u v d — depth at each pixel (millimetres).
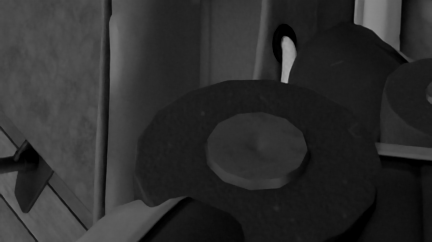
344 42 108
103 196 224
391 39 230
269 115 51
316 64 108
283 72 191
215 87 55
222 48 259
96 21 339
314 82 108
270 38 192
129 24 235
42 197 1834
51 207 1812
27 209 1861
